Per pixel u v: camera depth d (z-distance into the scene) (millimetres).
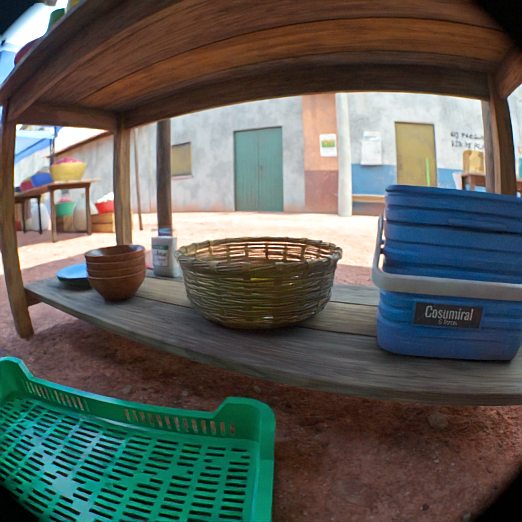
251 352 455
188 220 5249
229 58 680
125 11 344
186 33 519
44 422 405
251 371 422
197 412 446
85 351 729
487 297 294
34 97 517
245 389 609
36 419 406
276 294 479
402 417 470
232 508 308
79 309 613
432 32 420
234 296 484
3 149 619
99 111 959
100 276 629
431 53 520
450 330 360
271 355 445
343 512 286
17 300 727
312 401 561
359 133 5753
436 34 423
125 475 345
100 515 256
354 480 341
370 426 463
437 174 5241
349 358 423
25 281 1412
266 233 3185
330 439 446
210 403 560
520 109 3907
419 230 358
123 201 1130
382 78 663
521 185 2060
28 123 695
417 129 5251
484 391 284
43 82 479
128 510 269
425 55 539
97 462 347
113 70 649
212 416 437
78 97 786
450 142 4934
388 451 390
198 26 494
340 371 390
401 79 640
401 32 459
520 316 307
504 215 298
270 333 521
